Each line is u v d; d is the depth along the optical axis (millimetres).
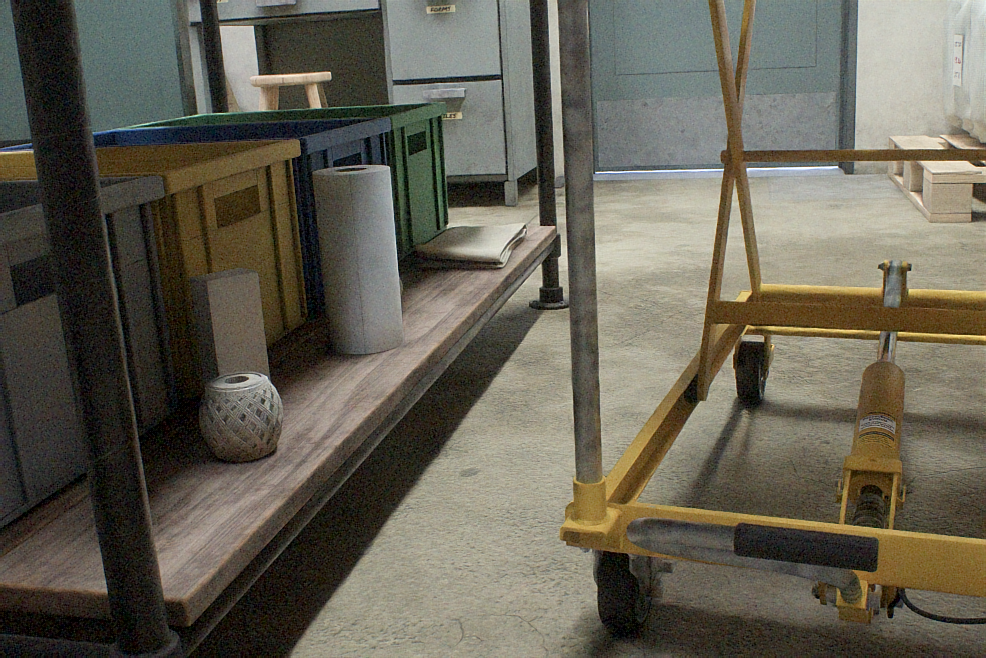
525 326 1945
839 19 3638
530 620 961
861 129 3580
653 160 3913
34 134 592
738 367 1457
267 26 3916
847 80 3549
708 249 2527
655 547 673
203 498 867
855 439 1037
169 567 752
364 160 1582
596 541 857
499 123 3263
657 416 1028
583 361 789
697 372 1224
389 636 948
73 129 592
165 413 1048
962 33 3083
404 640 940
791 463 1270
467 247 1752
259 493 871
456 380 1658
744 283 2173
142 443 999
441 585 1033
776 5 3671
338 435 992
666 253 2509
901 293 1359
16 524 836
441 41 3235
